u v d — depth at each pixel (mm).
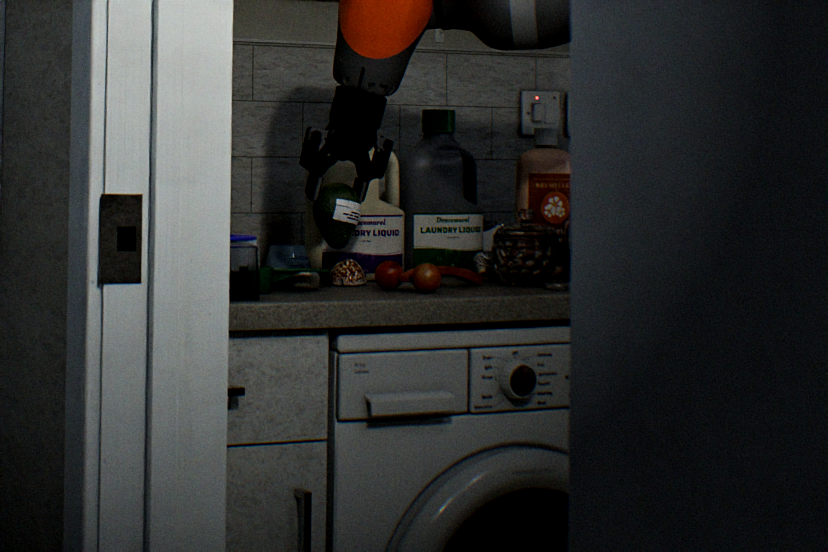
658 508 678
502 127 3128
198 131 1643
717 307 641
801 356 581
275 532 2253
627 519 705
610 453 724
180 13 1633
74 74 1654
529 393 2389
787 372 590
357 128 2330
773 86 609
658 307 688
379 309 2318
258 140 2936
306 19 3002
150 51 1631
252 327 2243
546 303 2422
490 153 3114
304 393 2286
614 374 725
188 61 1645
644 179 706
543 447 2432
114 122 1611
